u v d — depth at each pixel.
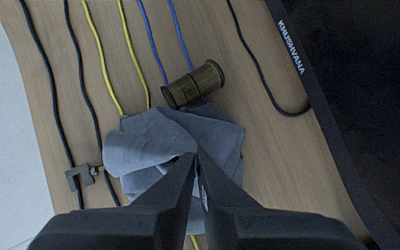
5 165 0.716
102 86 0.263
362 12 0.159
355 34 0.166
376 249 0.261
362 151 0.192
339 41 0.180
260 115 0.285
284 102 0.293
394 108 0.159
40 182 0.719
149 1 0.294
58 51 0.264
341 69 0.186
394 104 0.158
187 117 0.234
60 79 0.258
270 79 0.297
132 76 0.271
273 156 0.276
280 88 0.296
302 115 0.293
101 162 0.246
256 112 0.285
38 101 0.249
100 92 0.261
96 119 0.251
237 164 0.251
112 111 0.259
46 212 0.705
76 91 0.258
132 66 0.273
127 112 0.261
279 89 0.296
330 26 0.184
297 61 0.237
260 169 0.271
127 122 0.225
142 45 0.280
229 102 0.282
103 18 0.280
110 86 0.261
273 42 0.309
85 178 0.230
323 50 0.199
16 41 0.259
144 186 0.223
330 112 0.214
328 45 0.191
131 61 0.274
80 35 0.272
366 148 0.187
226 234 0.058
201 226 0.228
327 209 0.273
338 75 0.191
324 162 0.285
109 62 0.270
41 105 0.249
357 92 0.179
